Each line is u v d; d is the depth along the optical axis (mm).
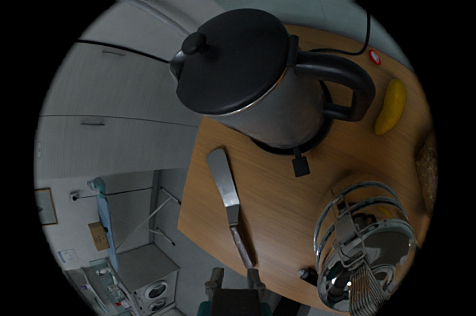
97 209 1285
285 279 322
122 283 1234
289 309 651
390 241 77
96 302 1153
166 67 925
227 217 390
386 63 176
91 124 625
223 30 111
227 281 1556
